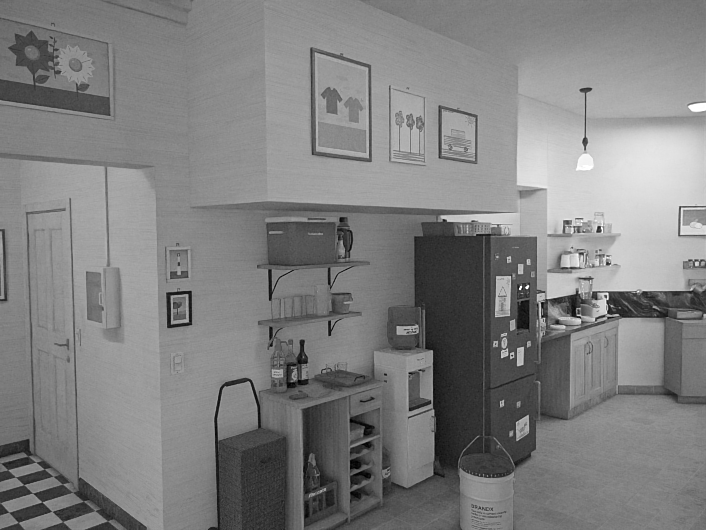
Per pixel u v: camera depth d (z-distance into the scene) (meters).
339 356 4.097
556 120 5.788
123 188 3.464
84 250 3.927
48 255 4.433
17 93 2.590
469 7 3.242
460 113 3.832
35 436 4.822
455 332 4.351
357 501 3.779
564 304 5.983
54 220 4.312
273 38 2.724
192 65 3.145
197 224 3.262
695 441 5.017
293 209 3.569
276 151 2.754
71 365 4.140
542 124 5.576
